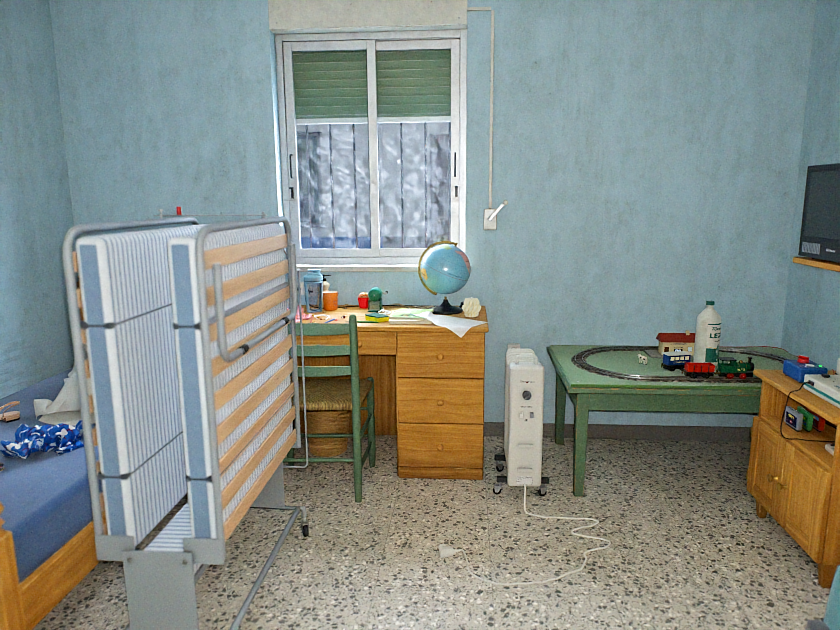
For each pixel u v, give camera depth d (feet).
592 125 10.318
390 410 11.427
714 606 6.674
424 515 8.620
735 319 10.740
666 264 10.652
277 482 8.056
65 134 10.991
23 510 5.760
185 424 5.246
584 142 10.378
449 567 7.411
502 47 10.194
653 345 10.928
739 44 9.927
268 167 10.839
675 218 10.499
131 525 5.486
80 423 7.512
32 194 10.209
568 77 10.206
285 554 7.707
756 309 10.682
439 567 7.412
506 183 10.594
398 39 10.625
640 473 9.863
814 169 7.305
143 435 5.649
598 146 10.373
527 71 10.235
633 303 10.816
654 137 10.283
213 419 5.169
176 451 6.295
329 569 7.390
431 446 9.610
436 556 7.639
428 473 9.697
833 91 9.259
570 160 10.448
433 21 10.185
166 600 5.470
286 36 10.692
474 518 8.530
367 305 10.781
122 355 5.297
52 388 9.452
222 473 5.443
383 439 11.321
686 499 9.013
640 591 6.935
